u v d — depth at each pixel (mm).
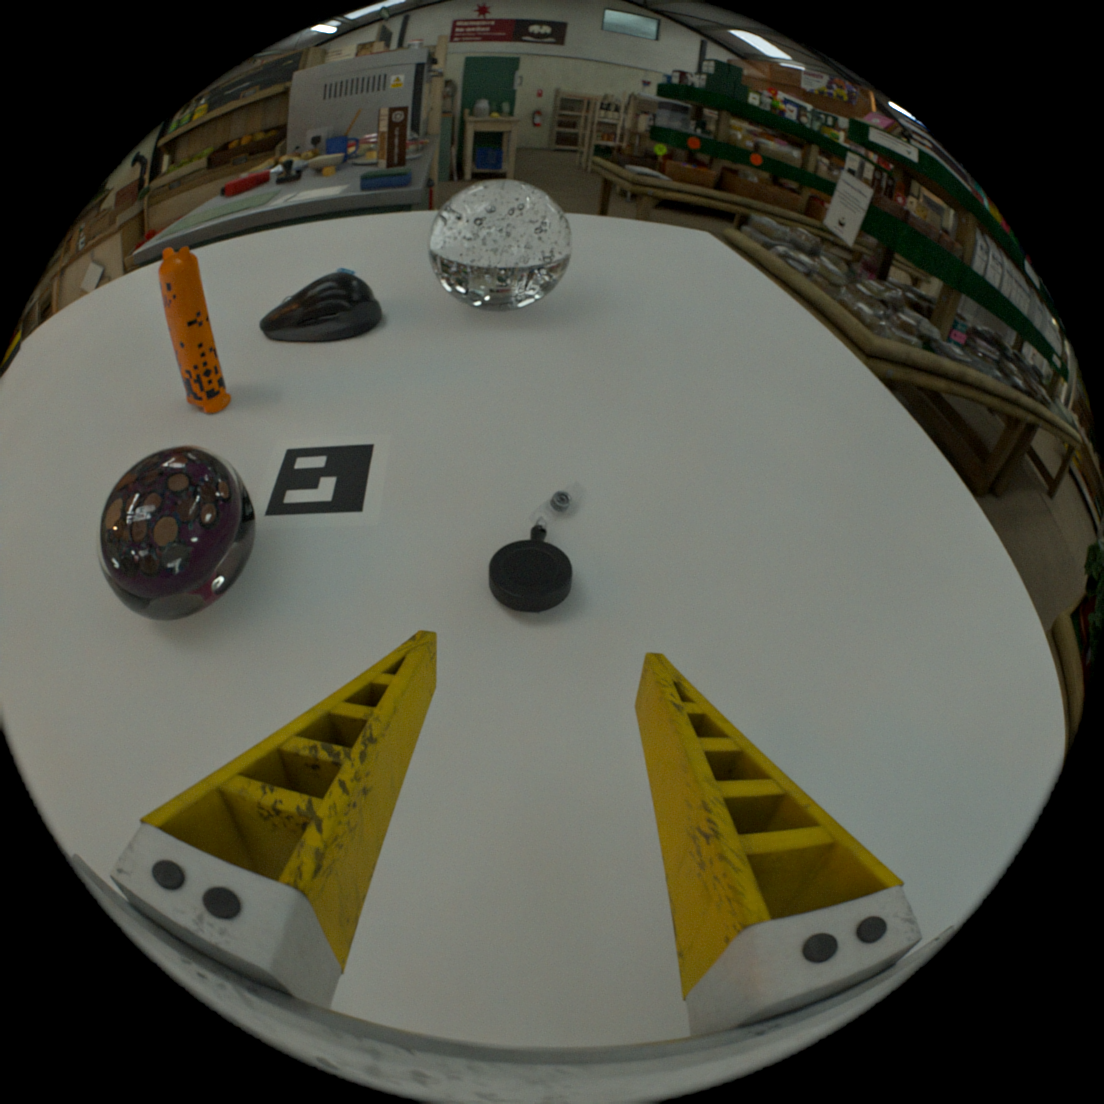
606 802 157
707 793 63
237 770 55
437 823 147
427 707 104
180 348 236
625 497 251
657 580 220
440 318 363
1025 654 204
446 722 171
